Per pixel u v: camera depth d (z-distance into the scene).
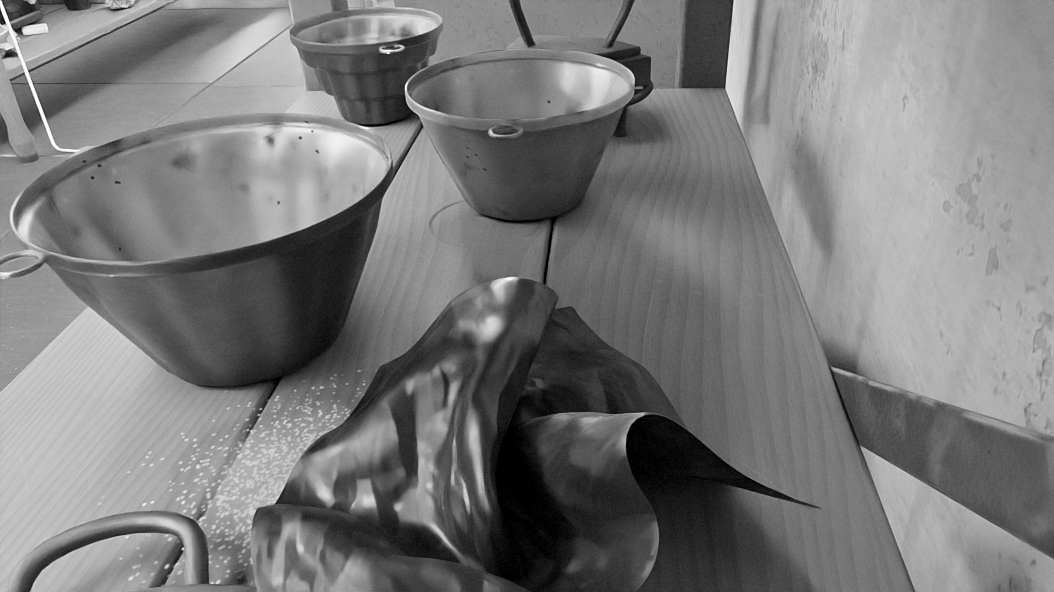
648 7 1.066
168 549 0.312
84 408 0.387
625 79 0.542
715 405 0.373
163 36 2.927
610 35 0.663
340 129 0.446
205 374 0.385
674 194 0.568
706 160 0.617
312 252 0.346
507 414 0.318
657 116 0.704
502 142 0.477
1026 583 0.261
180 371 0.383
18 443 0.367
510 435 0.322
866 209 0.425
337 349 0.421
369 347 0.422
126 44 2.844
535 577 0.292
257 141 0.458
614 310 0.444
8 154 1.971
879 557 0.298
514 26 1.093
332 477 0.326
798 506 0.320
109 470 0.350
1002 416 0.277
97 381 0.404
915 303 0.356
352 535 0.263
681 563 0.298
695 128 0.676
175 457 0.355
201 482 0.342
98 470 0.350
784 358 0.402
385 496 0.320
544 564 0.296
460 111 0.580
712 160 0.617
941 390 0.327
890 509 0.383
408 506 0.317
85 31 2.220
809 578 0.291
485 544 0.286
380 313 0.449
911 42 0.366
